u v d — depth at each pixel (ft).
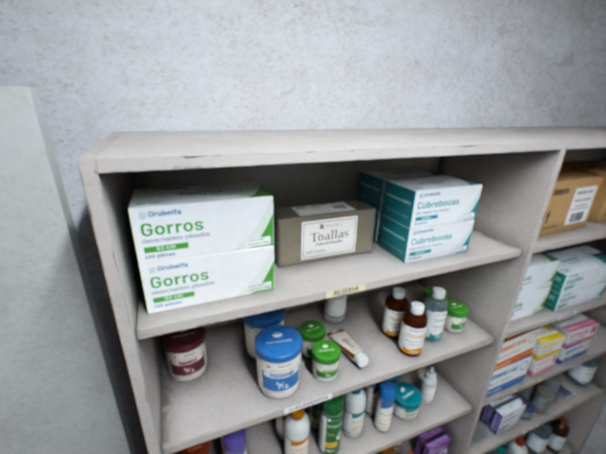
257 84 2.386
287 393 2.270
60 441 2.368
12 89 1.573
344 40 2.508
